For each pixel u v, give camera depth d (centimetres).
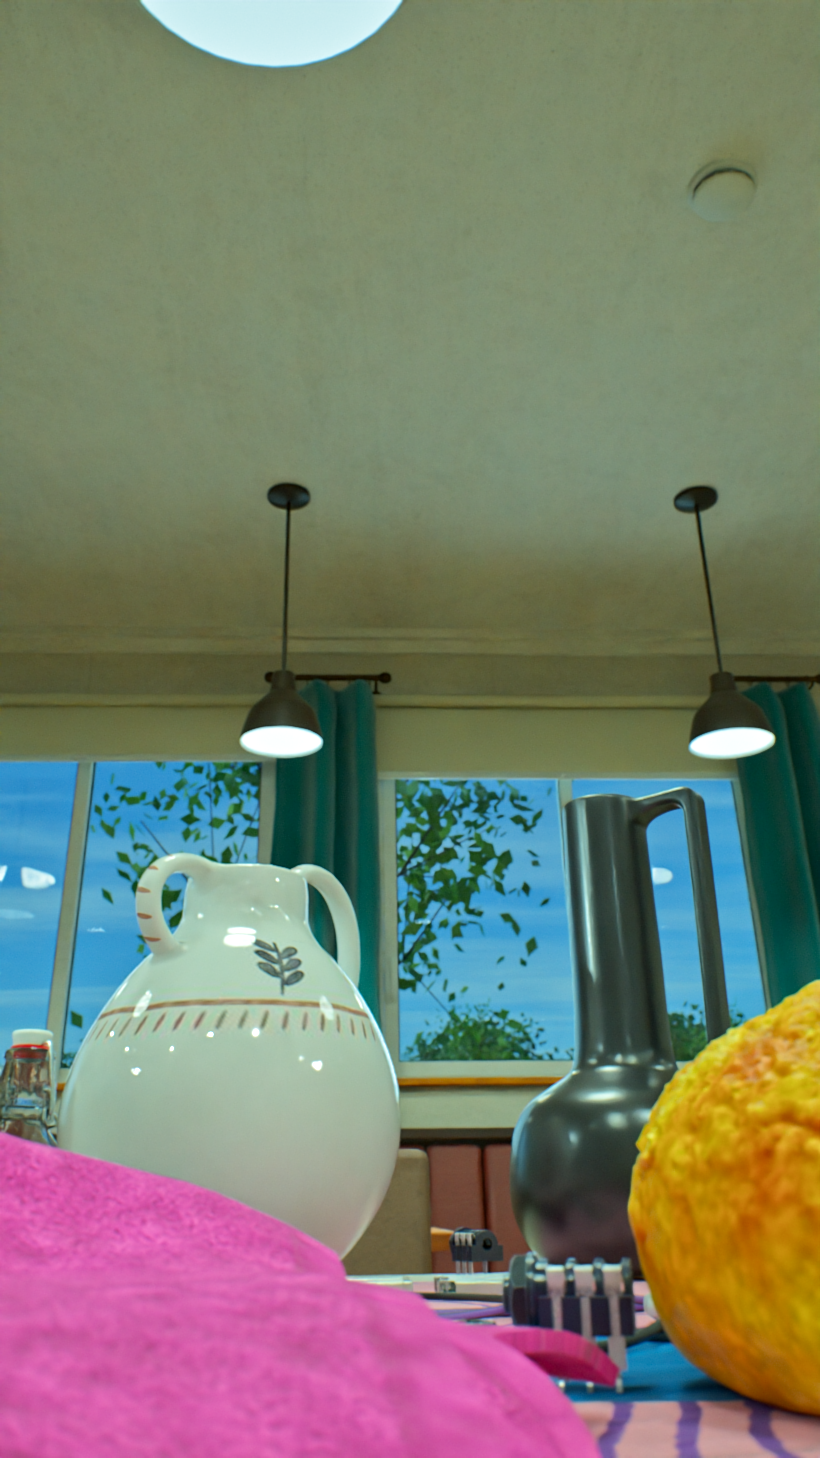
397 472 313.3
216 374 276.4
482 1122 334.4
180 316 258.6
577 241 240.1
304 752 298.6
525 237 238.9
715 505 330.9
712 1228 21.5
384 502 326.5
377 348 268.6
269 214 232.7
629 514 334.3
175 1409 11.8
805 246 241.9
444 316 259.4
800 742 377.9
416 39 197.8
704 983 71.0
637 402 288.0
